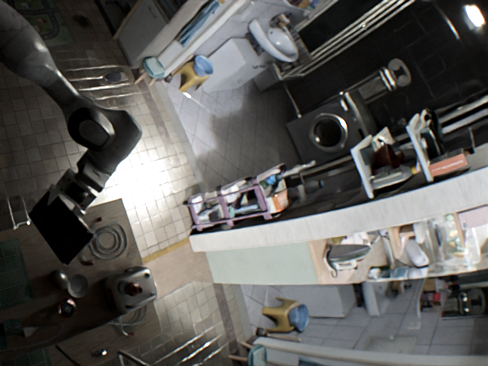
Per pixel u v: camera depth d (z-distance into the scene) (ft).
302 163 8.410
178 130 7.690
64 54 7.965
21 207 6.075
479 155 1.305
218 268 5.957
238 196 5.564
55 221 2.304
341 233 2.985
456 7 3.157
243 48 7.165
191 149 7.521
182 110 8.024
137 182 6.803
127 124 1.995
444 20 3.622
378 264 7.432
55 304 2.887
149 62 7.467
